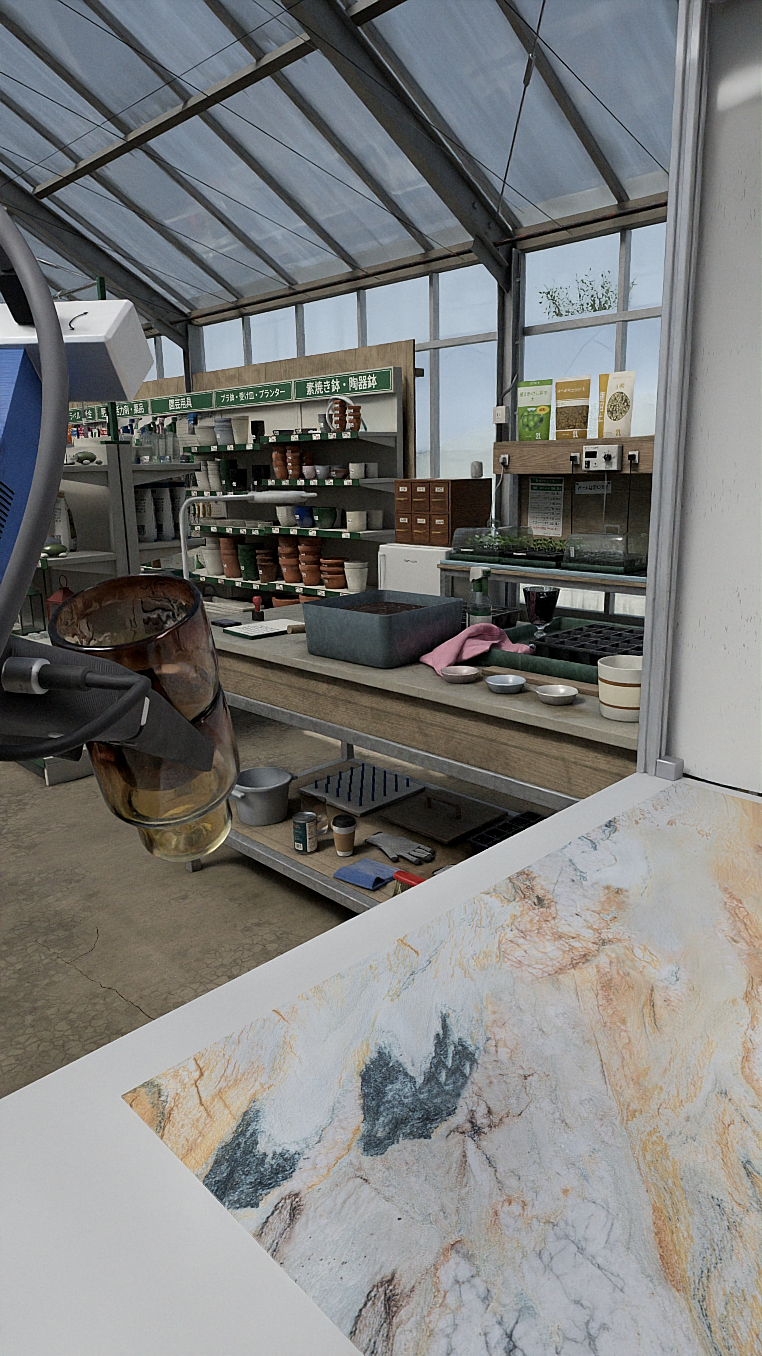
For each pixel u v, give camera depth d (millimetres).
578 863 960
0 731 290
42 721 264
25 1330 453
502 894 894
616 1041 665
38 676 254
